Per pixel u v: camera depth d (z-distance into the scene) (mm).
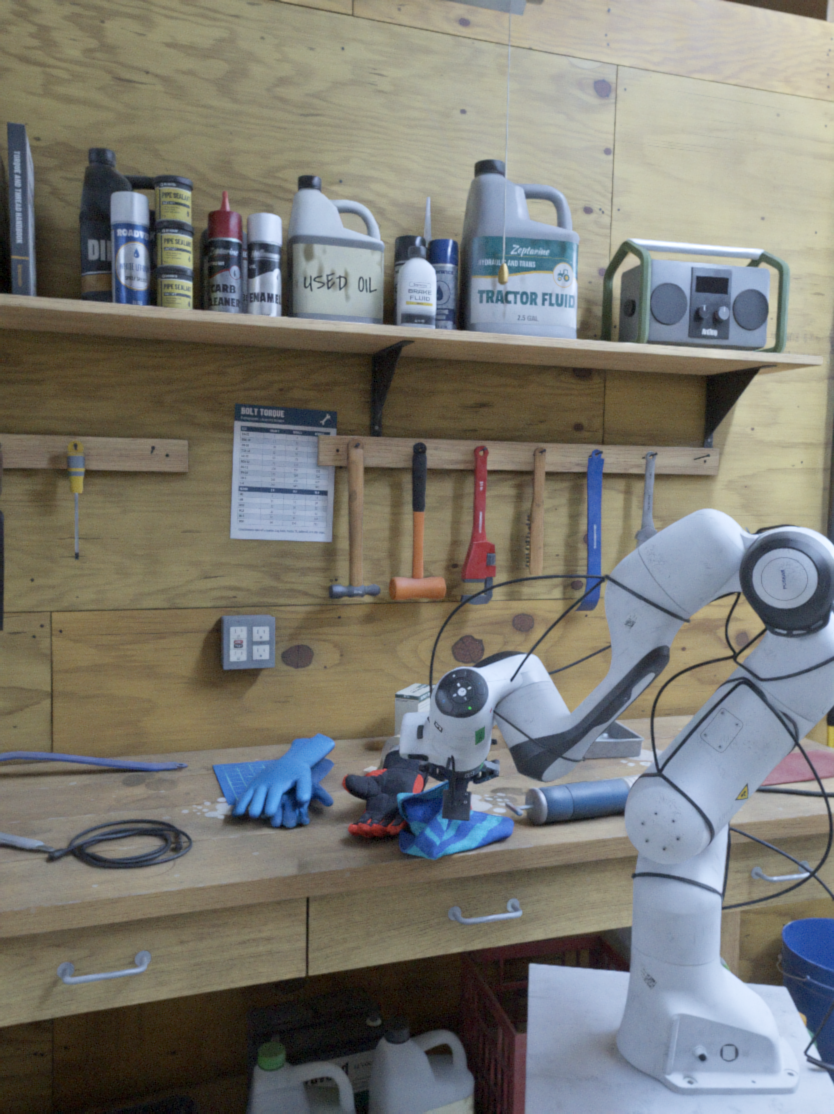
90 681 1901
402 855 1435
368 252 1864
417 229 2046
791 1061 1221
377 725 2107
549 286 1923
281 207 1949
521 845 1484
